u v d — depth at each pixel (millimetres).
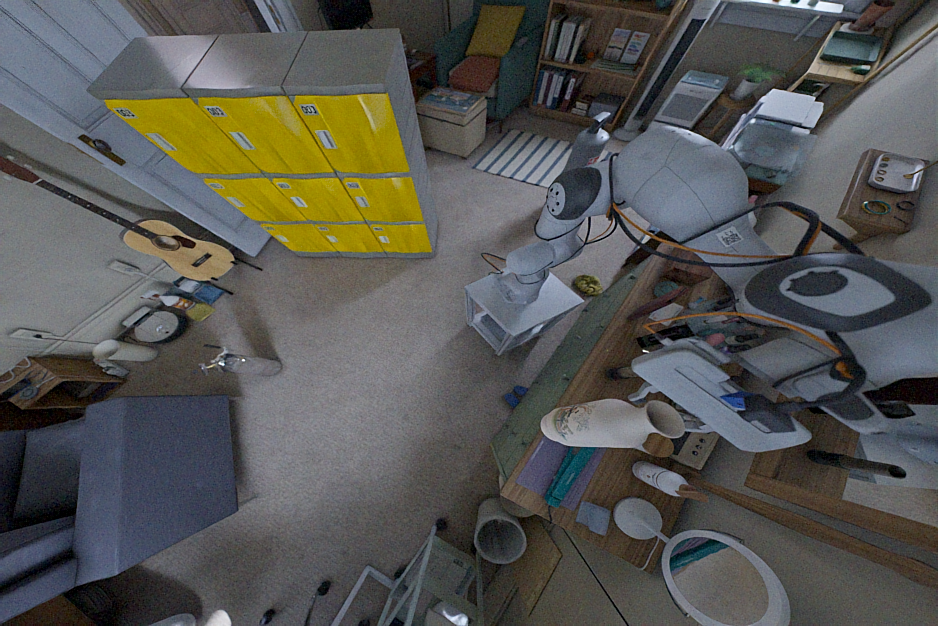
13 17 915
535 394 1261
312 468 1513
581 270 1912
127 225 1399
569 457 746
